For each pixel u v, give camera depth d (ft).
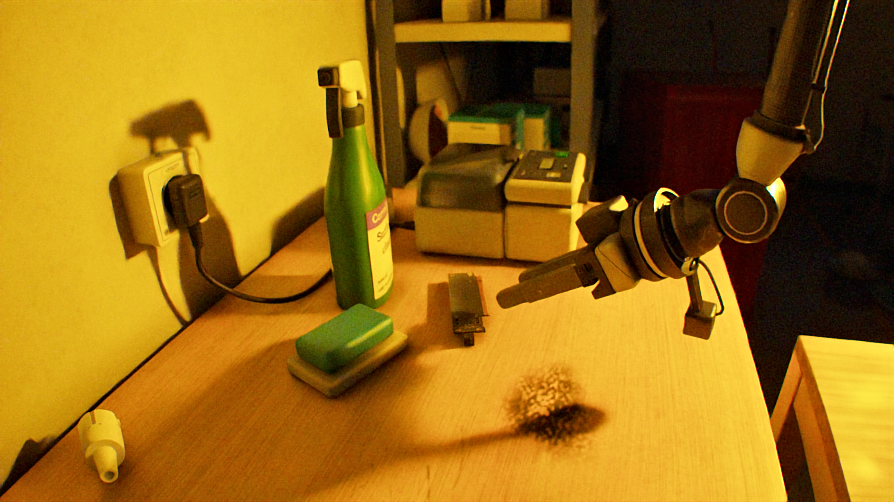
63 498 1.149
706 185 5.938
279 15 2.310
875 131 8.626
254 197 2.322
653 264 1.316
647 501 1.164
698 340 1.721
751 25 10.776
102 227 1.536
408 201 2.966
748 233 1.148
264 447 1.366
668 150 5.674
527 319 1.890
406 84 3.883
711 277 1.342
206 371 1.661
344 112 1.738
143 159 1.661
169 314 1.868
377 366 1.658
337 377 1.551
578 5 2.765
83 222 1.460
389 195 2.561
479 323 1.801
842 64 10.436
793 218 10.183
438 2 4.350
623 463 1.278
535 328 1.838
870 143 10.927
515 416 1.456
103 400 1.568
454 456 1.335
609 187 11.969
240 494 1.217
